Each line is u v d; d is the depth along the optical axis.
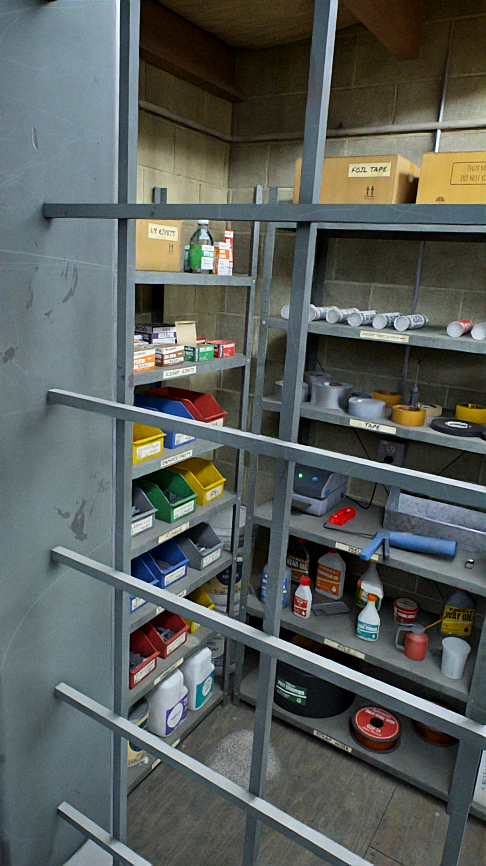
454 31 2.043
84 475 0.188
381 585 2.420
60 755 0.204
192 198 2.445
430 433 1.883
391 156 1.851
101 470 0.194
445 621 2.274
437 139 2.118
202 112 2.398
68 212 0.151
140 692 1.991
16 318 0.155
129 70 0.137
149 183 2.218
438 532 2.170
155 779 2.175
